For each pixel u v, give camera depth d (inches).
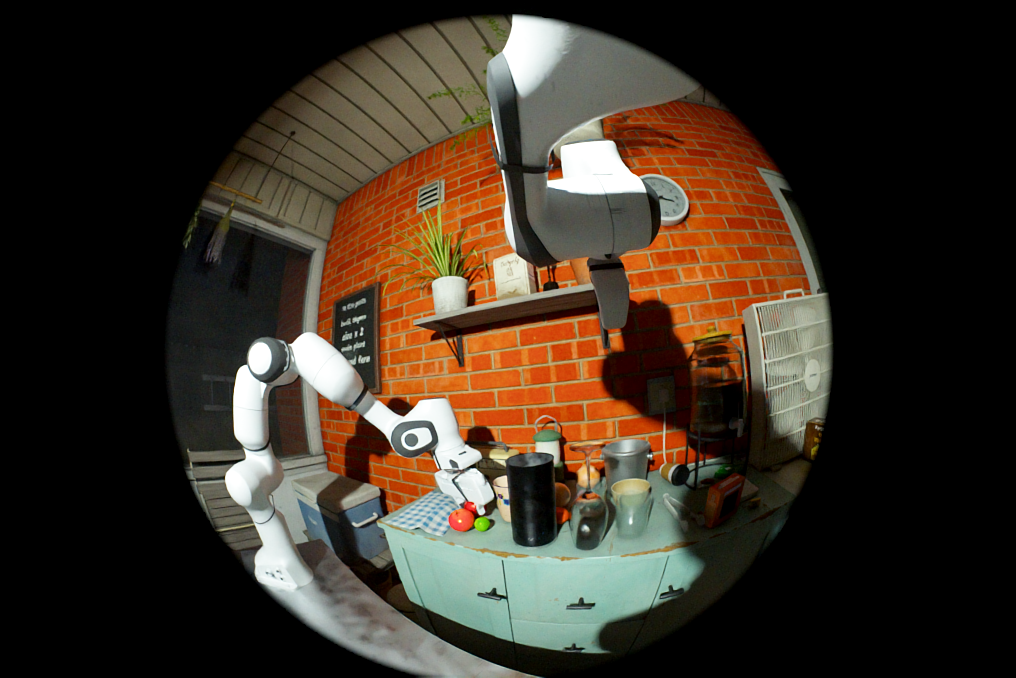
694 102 24.70
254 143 24.08
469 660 8.24
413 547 20.51
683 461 26.85
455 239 42.99
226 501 21.25
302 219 50.36
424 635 10.99
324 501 31.98
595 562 14.05
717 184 25.95
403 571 20.88
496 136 5.42
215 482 21.59
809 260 17.07
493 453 32.05
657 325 30.22
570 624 13.72
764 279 23.02
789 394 14.85
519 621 15.51
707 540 10.80
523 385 36.49
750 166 21.69
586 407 32.92
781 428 14.89
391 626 11.35
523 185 6.70
